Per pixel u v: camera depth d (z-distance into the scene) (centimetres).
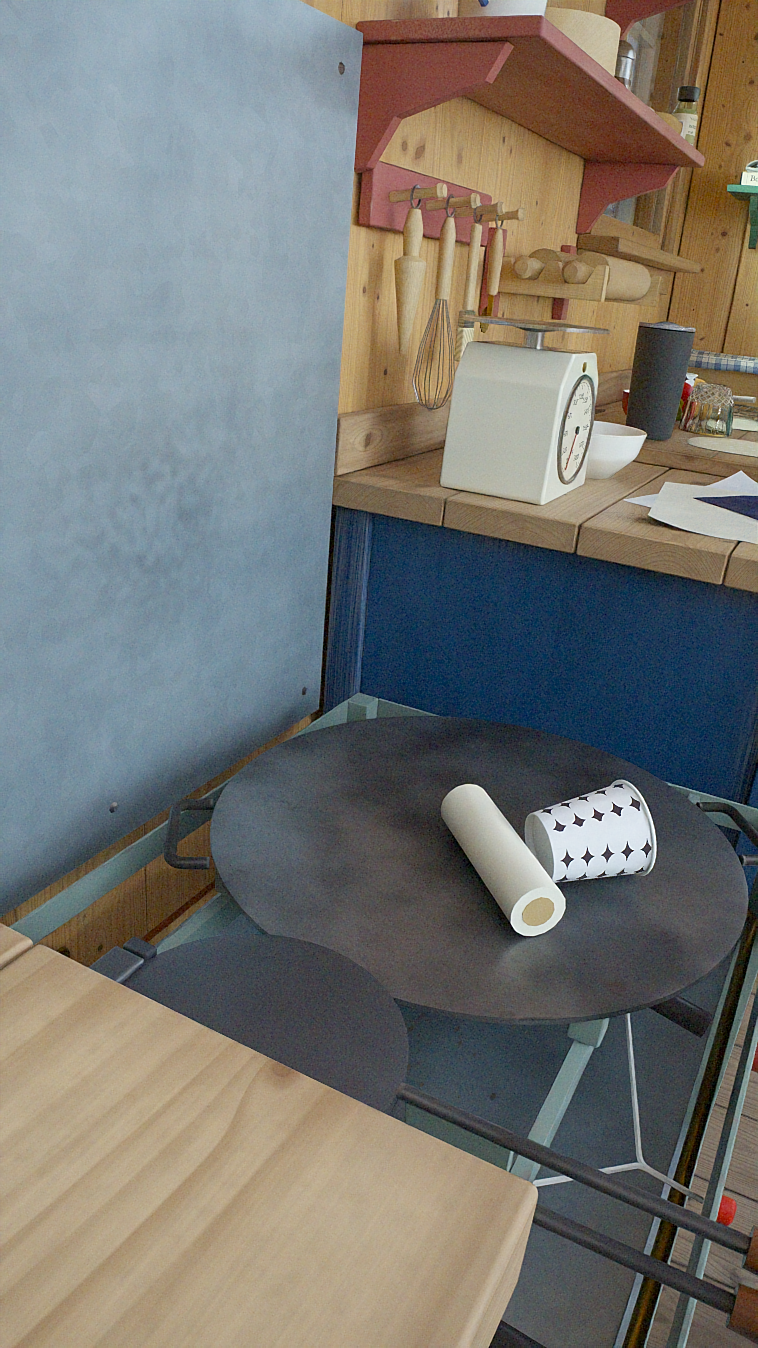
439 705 119.6
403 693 121.6
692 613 100.9
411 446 128.0
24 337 66.7
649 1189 68.0
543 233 159.6
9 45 59.0
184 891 111.1
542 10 96.7
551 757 96.6
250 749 110.4
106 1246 16.9
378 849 78.7
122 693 87.0
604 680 108.1
